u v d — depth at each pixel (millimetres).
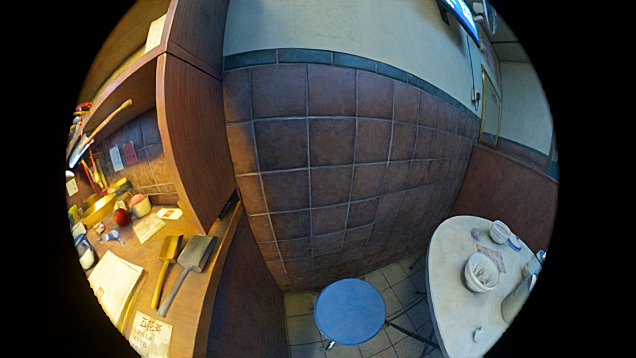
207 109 210
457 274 181
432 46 285
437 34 253
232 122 313
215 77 218
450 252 254
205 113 205
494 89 432
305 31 244
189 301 101
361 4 207
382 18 235
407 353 227
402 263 873
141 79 77
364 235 607
